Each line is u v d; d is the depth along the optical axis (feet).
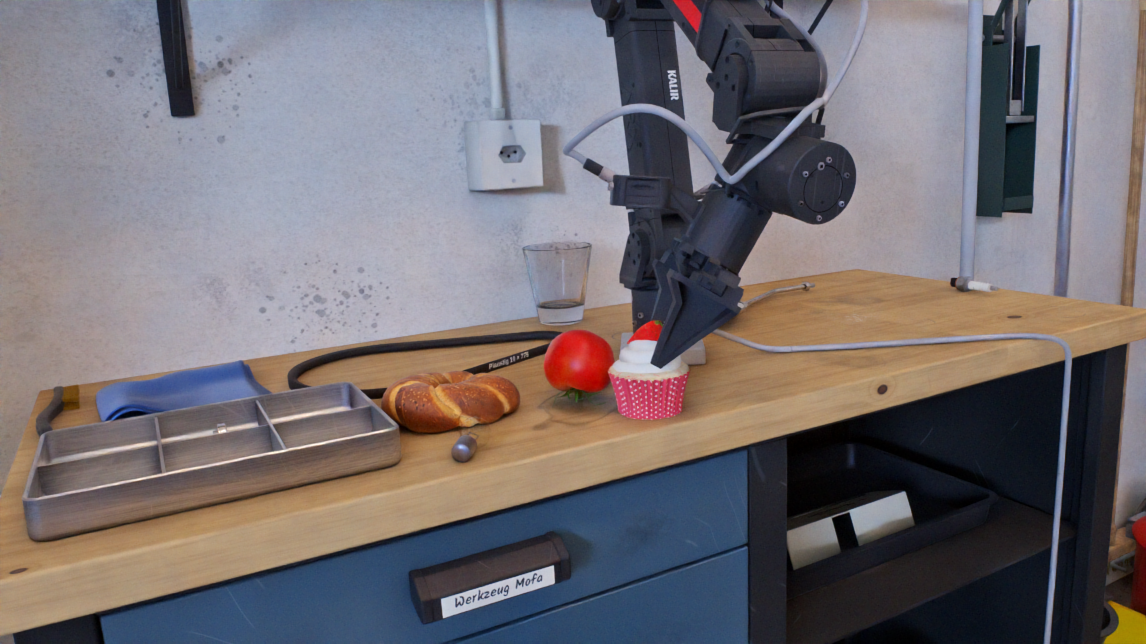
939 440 4.326
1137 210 5.553
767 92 2.127
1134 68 5.801
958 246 5.160
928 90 4.831
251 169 3.150
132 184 2.966
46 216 2.852
